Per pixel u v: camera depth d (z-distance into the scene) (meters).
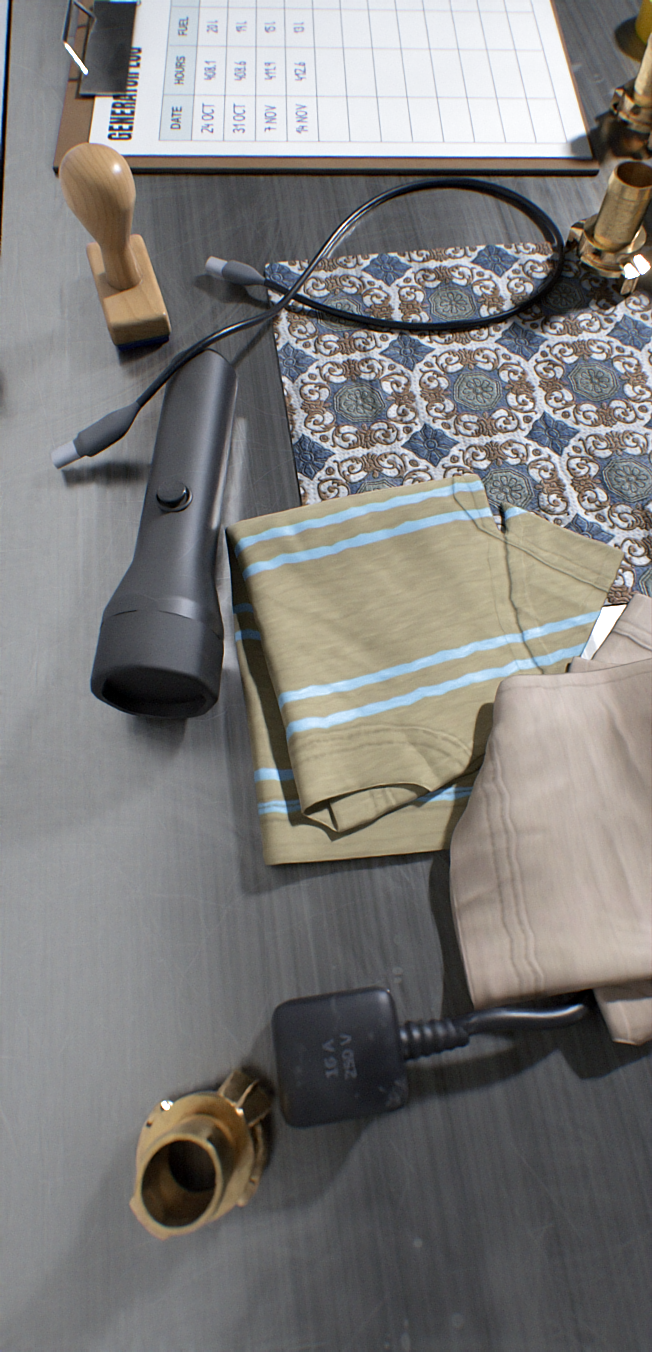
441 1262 0.220
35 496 0.324
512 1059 0.242
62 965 0.249
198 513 0.283
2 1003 0.244
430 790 0.268
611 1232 0.224
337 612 0.296
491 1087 0.239
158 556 0.268
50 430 0.339
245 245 0.393
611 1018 0.237
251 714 0.277
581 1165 0.231
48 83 0.443
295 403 0.350
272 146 0.419
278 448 0.340
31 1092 0.234
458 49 0.464
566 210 0.413
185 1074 0.237
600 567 0.316
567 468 0.340
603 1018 0.248
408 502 0.312
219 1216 0.206
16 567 0.310
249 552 0.299
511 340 0.370
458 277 0.387
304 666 0.281
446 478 0.319
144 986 0.247
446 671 0.288
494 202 0.414
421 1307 0.215
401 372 0.360
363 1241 0.221
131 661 0.242
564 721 0.274
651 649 0.301
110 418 0.319
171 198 0.406
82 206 0.309
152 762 0.278
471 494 0.318
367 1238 0.222
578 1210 0.226
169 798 0.273
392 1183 0.227
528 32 0.474
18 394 0.347
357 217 0.402
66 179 0.304
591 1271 0.220
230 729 0.285
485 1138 0.233
